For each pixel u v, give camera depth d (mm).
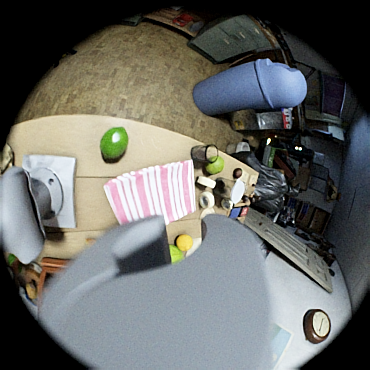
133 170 225
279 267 681
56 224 121
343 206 891
